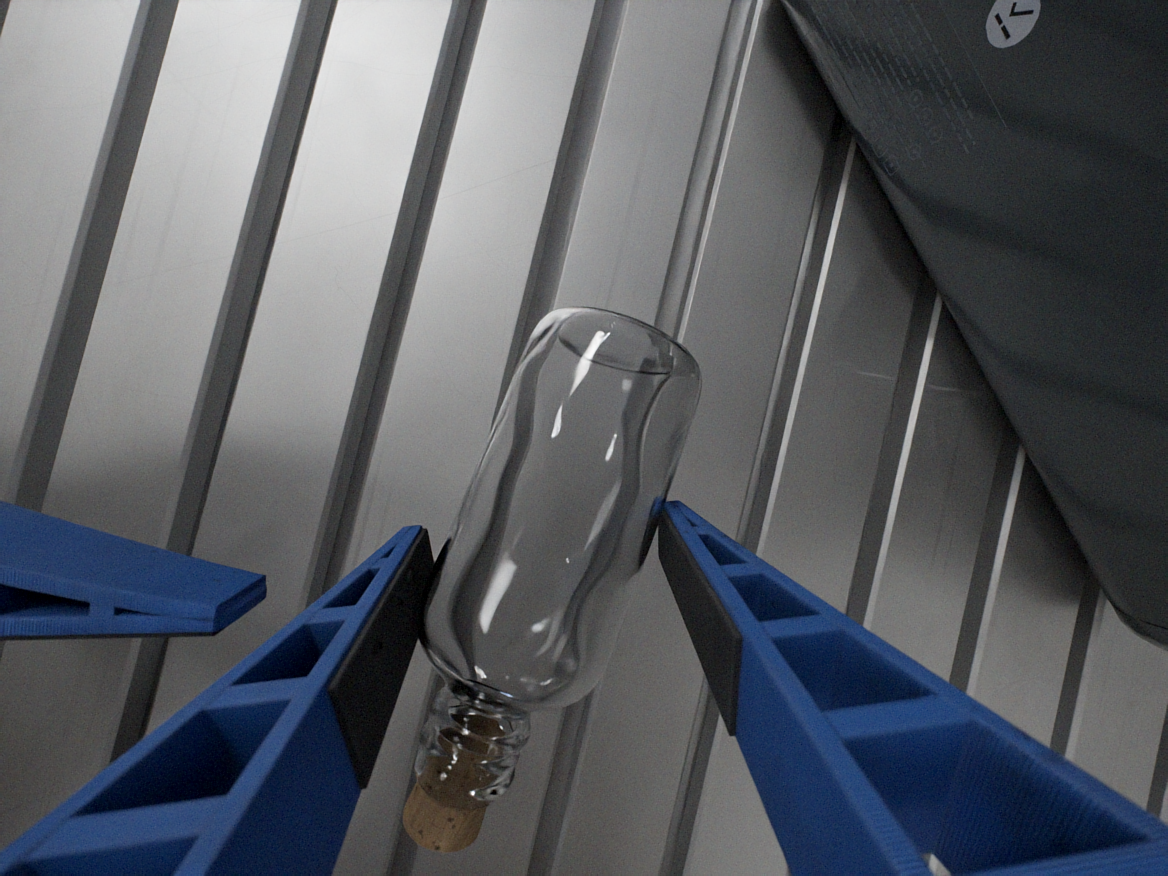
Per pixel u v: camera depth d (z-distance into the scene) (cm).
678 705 15.1
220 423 14.8
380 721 6.3
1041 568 16.3
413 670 14.3
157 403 13.7
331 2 15.4
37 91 13.4
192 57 13.8
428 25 14.5
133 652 13.7
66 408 14.3
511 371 15.2
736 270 15.4
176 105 13.8
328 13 15.3
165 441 13.7
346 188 14.2
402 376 14.4
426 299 14.4
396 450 14.3
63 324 13.6
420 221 15.6
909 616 15.9
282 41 14.1
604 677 14.9
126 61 13.7
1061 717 16.9
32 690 13.4
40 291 13.4
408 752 14.3
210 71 13.9
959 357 16.1
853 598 16.6
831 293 15.7
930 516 16.0
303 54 14.6
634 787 15.0
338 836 5.2
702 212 16.2
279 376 14.0
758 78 15.5
